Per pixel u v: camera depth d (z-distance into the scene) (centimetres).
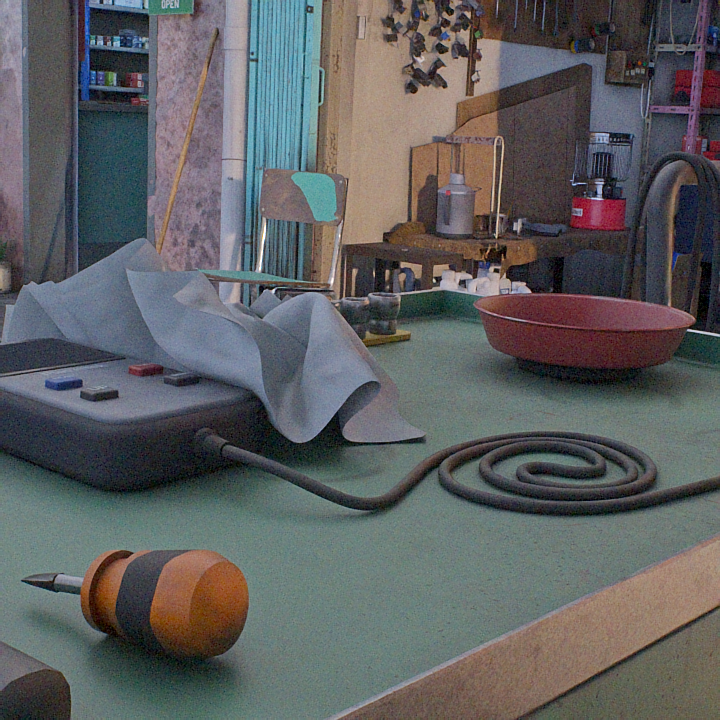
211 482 54.4
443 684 31.7
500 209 547.4
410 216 509.6
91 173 622.1
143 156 644.4
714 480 56.9
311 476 56.1
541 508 52.1
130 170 639.8
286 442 61.7
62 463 53.5
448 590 43.2
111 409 53.2
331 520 50.1
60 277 606.7
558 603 42.5
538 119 561.5
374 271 498.7
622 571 45.9
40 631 38.3
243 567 44.5
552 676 35.9
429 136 509.9
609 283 639.3
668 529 51.0
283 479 55.4
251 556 45.6
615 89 611.2
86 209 623.6
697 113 617.7
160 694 34.5
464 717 32.8
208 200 493.0
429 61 501.7
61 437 53.4
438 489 55.0
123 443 51.5
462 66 518.1
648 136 636.3
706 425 69.6
